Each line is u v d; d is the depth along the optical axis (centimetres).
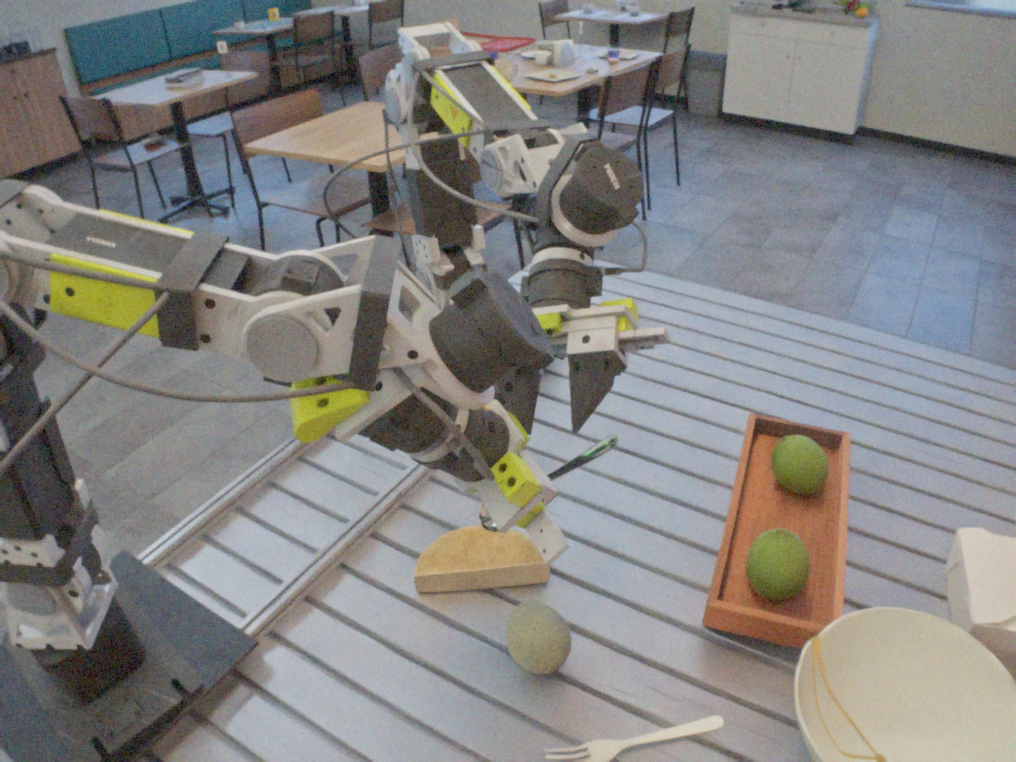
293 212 411.5
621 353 63.8
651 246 358.2
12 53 480.7
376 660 69.9
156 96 361.4
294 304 40.5
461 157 89.1
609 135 362.2
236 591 76.9
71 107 352.3
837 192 423.3
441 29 80.5
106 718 60.0
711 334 117.5
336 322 41.2
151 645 66.6
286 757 61.4
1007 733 52.4
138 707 61.1
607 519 84.7
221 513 85.6
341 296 40.2
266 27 564.9
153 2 578.9
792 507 80.1
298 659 69.9
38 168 514.2
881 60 493.5
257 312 40.9
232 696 66.4
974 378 105.9
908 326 293.3
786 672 67.2
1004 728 52.9
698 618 72.9
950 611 71.0
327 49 699.6
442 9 664.4
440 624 73.3
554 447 95.4
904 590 74.1
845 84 479.6
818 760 50.6
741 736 62.0
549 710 65.1
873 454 92.3
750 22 491.6
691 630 72.6
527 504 51.8
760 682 66.4
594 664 69.0
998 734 53.2
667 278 133.4
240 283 46.0
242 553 81.4
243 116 283.9
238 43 666.0
